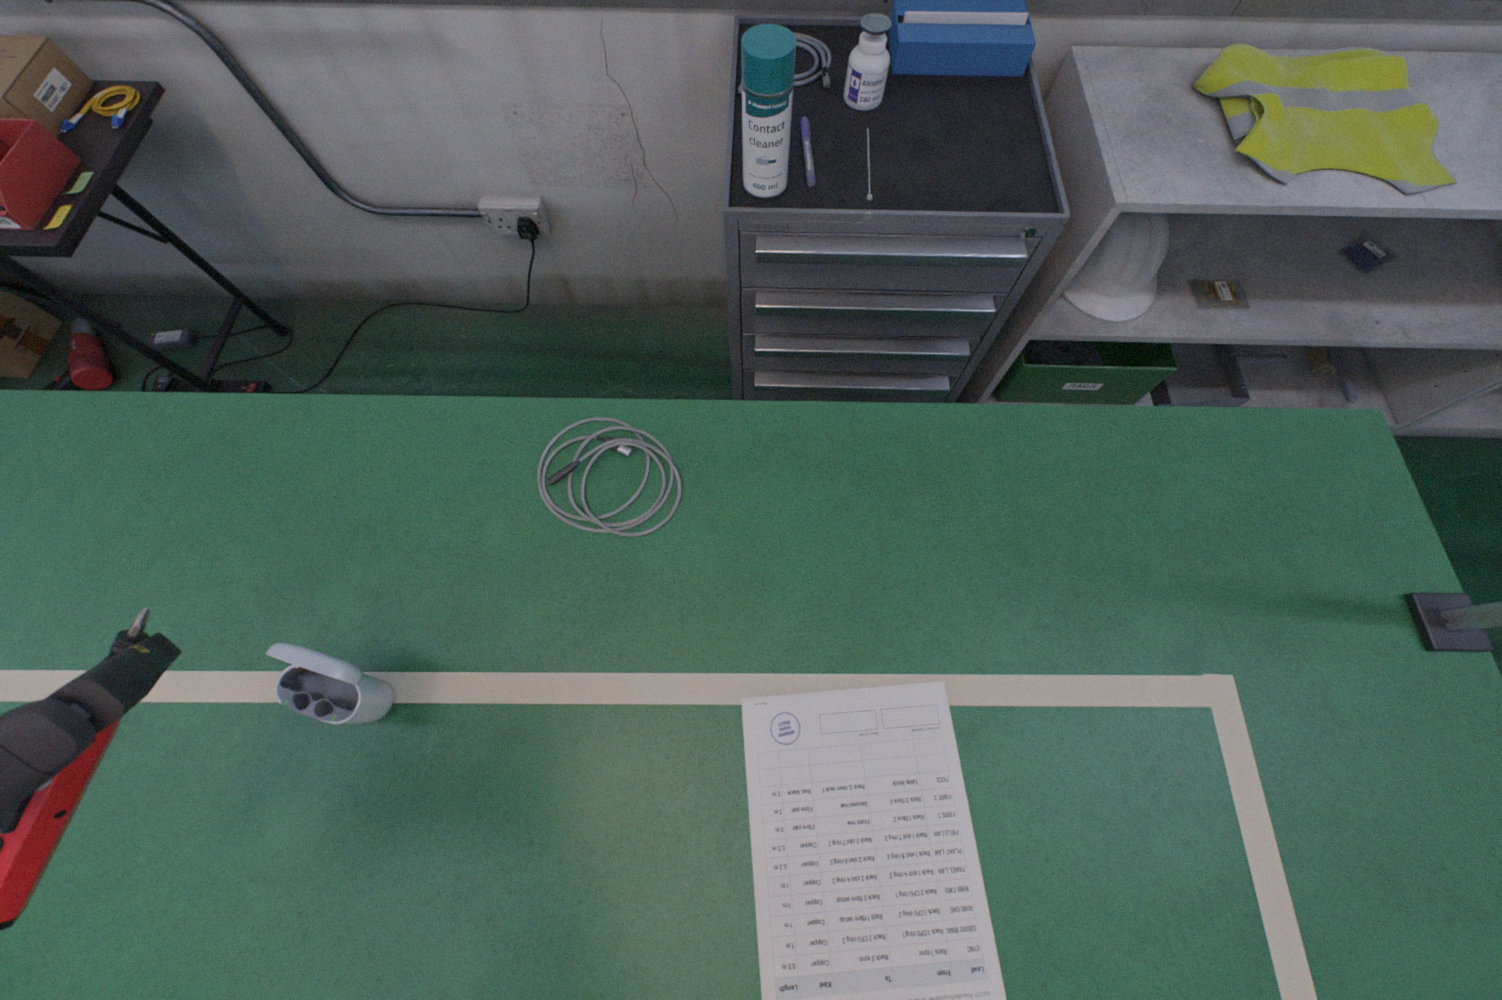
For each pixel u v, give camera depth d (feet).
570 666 2.017
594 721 1.950
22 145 3.136
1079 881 1.776
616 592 2.115
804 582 2.128
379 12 3.465
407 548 2.179
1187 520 2.217
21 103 3.307
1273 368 5.195
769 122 2.487
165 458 2.321
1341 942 1.718
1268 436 2.352
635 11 3.424
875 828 1.828
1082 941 1.719
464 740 1.928
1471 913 1.744
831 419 2.384
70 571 2.147
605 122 4.058
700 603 2.099
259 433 2.363
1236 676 2.002
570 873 1.786
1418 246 4.298
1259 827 1.829
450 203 4.733
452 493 2.262
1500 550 4.854
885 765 1.895
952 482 2.277
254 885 1.775
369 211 4.734
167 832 1.829
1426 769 1.892
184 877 1.783
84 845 1.815
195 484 2.278
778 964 1.697
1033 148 2.989
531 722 1.949
